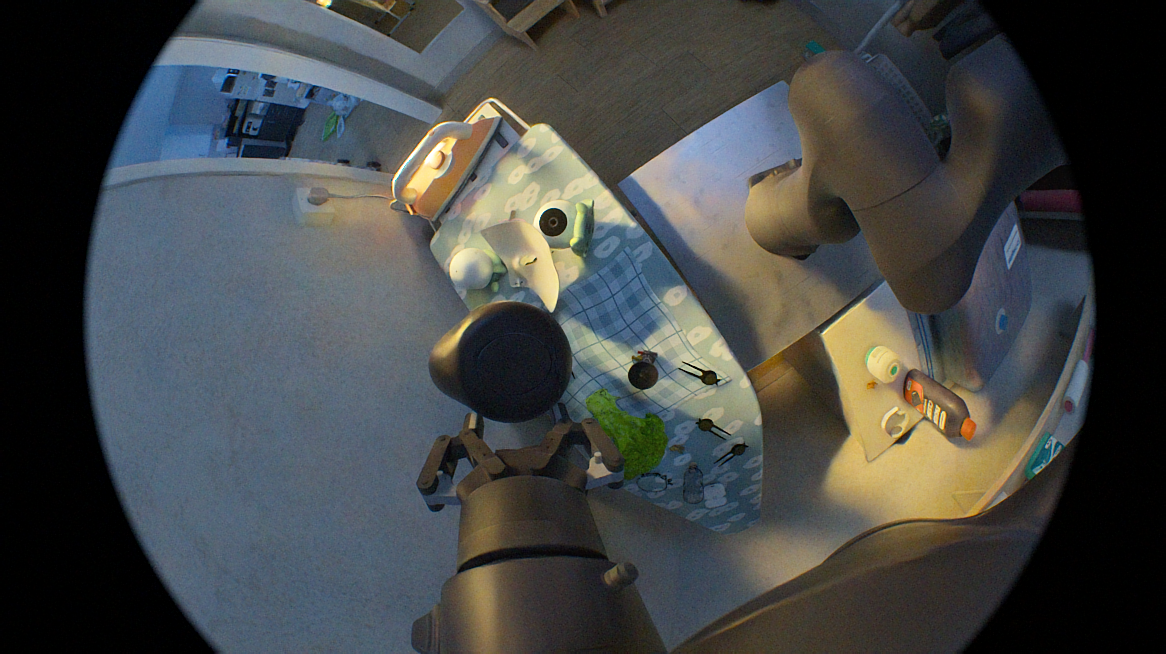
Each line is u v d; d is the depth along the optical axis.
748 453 0.500
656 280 0.486
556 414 0.231
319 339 0.329
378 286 0.489
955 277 0.099
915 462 0.339
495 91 1.333
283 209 0.337
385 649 0.116
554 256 0.526
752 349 0.518
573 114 1.262
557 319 0.550
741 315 0.512
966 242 0.080
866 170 0.130
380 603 0.167
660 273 0.481
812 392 0.915
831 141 0.143
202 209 0.155
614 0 1.009
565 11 1.097
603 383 0.552
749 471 0.507
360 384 0.358
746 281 0.497
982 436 0.179
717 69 1.008
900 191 0.114
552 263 0.460
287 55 0.379
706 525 0.564
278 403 0.224
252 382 0.200
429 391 0.464
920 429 0.387
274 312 0.271
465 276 0.484
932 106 0.441
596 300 0.522
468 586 0.066
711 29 0.938
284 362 0.259
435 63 1.159
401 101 1.151
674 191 0.499
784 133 0.408
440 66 1.205
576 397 0.574
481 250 0.515
